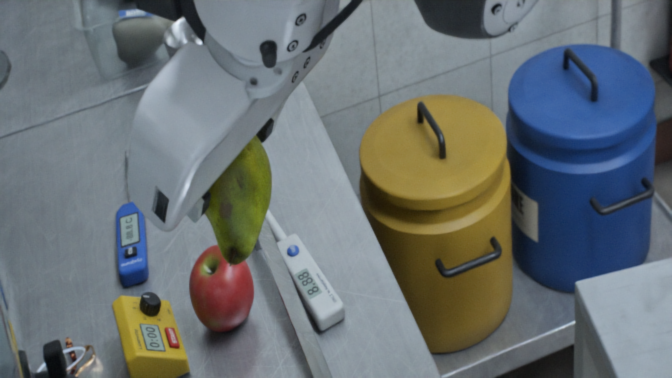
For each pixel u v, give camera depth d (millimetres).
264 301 1032
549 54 2094
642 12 2429
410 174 1864
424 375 923
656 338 1003
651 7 2432
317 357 936
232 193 707
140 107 601
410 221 1862
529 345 1958
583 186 1921
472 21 531
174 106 600
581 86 1989
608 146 1894
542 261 2049
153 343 957
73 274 1114
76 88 1424
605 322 1030
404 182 1853
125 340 955
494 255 1843
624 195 1943
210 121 601
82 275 1110
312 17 591
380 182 1872
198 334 1011
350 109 2281
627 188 1938
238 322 991
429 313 1936
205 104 606
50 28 1579
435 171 1859
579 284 1076
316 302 991
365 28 2206
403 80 2293
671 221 2161
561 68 2048
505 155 1899
